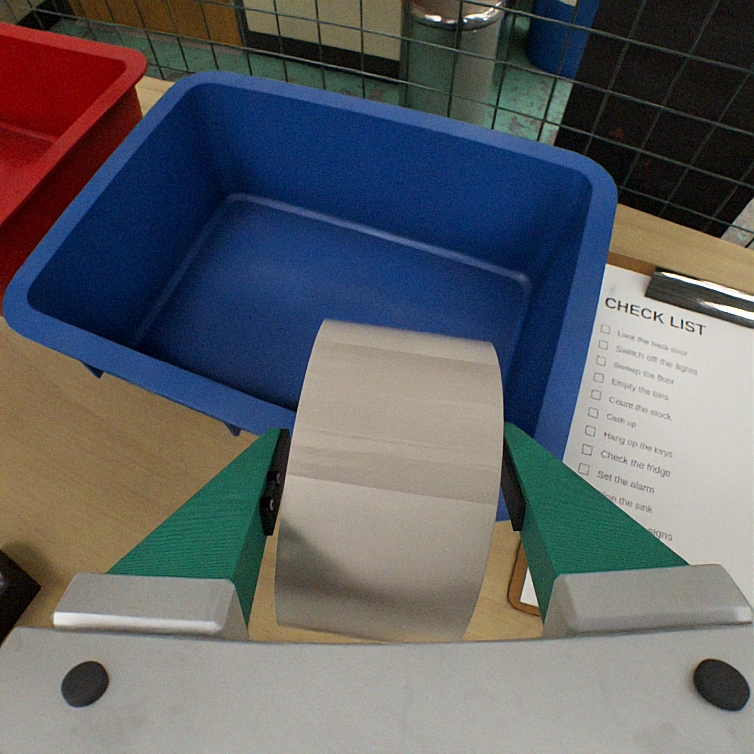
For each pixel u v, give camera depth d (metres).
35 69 0.490
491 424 0.124
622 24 0.430
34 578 0.362
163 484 0.391
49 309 0.347
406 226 0.464
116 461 0.400
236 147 0.463
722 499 0.362
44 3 2.221
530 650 0.068
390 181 0.430
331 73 2.010
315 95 0.398
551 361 0.294
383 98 1.927
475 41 1.346
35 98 0.526
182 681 0.066
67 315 0.366
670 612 0.078
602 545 0.095
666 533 0.355
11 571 0.343
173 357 0.433
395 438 0.122
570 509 0.105
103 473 0.396
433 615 0.123
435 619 0.124
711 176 0.510
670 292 0.434
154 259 0.438
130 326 0.433
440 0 1.323
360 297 0.451
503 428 0.136
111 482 0.392
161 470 0.395
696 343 0.420
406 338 0.145
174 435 0.408
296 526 0.119
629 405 0.398
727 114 0.453
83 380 0.432
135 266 0.419
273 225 0.491
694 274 0.456
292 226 0.489
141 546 0.101
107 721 0.061
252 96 0.410
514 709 0.061
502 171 0.381
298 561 0.121
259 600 0.352
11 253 0.393
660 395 0.401
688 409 0.395
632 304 0.438
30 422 0.417
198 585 0.089
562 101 1.897
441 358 0.137
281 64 2.053
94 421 0.415
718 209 0.500
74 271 0.361
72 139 0.391
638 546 0.094
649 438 0.386
